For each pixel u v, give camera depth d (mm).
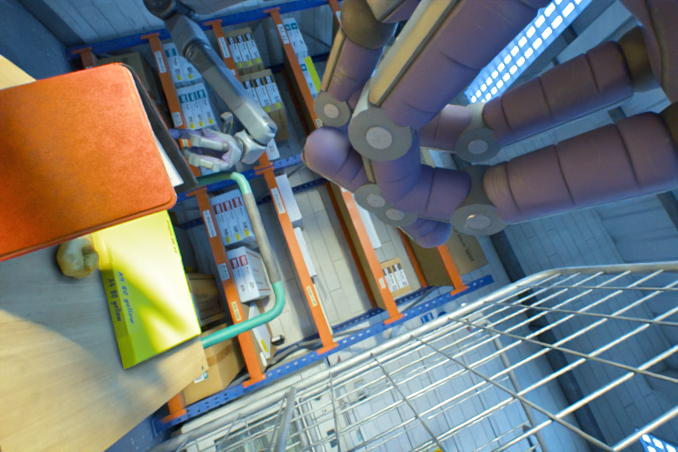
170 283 516
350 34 109
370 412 2165
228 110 2568
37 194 224
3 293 256
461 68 67
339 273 2364
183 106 1902
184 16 756
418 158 103
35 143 225
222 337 636
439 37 63
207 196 1761
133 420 347
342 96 131
